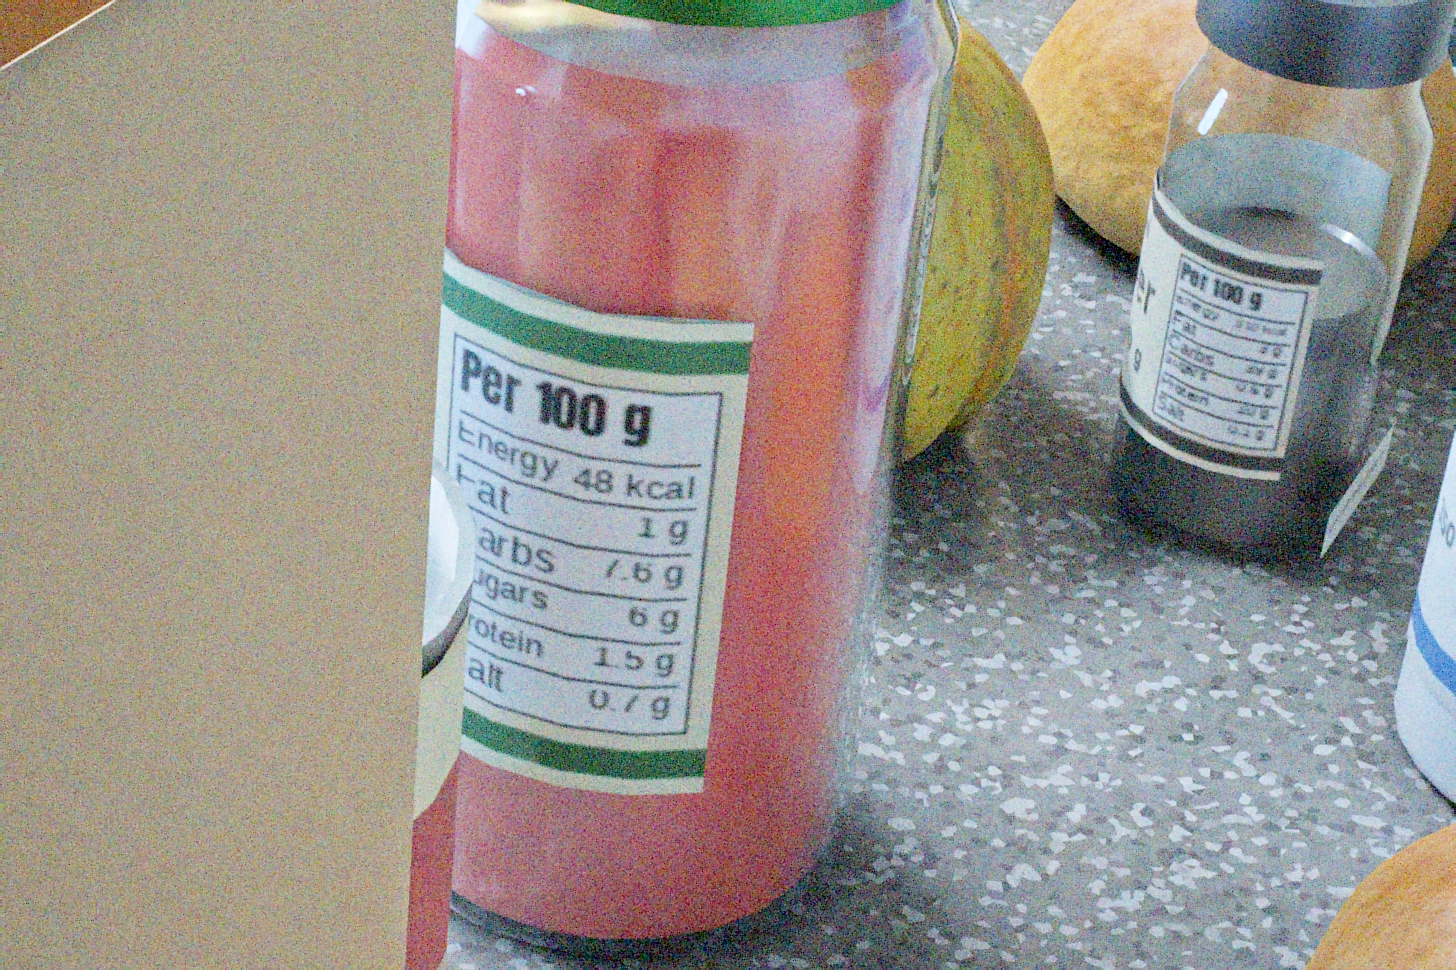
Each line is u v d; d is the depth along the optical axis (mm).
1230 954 534
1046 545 622
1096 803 562
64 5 293
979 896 540
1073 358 676
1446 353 691
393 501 287
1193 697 588
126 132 234
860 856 545
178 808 272
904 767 565
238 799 281
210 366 254
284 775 288
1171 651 599
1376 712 590
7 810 248
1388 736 584
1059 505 633
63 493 241
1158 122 684
